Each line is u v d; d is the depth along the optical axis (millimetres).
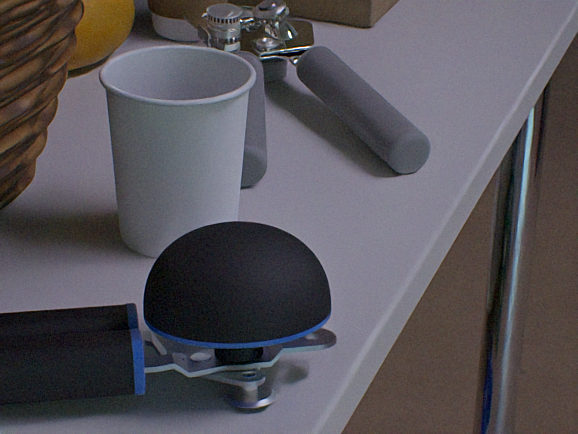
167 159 745
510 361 1512
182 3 1017
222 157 755
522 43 1050
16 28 723
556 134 2781
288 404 665
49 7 750
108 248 782
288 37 967
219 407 661
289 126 920
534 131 1406
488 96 968
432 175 866
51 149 883
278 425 651
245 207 826
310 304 646
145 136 742
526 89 982
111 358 642
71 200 828
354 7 1063
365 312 734
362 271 768
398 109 946
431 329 2183
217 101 733
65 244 785
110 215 814
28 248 780
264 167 839
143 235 771
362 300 743
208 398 667
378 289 753
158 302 647
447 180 861
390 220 817
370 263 776
